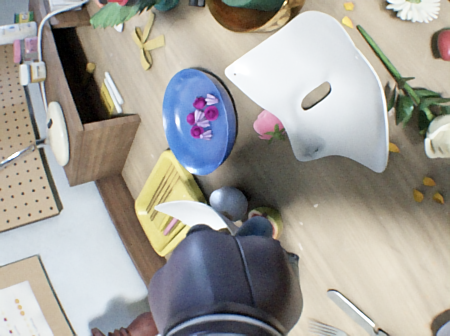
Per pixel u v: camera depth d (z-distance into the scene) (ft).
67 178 2.098
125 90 2.049
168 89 1.444
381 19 0.793
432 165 0.784
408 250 0.885
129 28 1.854
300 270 1.258
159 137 1.835
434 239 0.810
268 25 0.924
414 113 0.796
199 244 0.525
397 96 0.824
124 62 1.986
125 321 1.805
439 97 0.716
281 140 1.189
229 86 1.324
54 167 2.183
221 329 0.337
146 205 2.142
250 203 1.392
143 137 1.986
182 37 1.480
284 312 0.458
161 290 0.513
